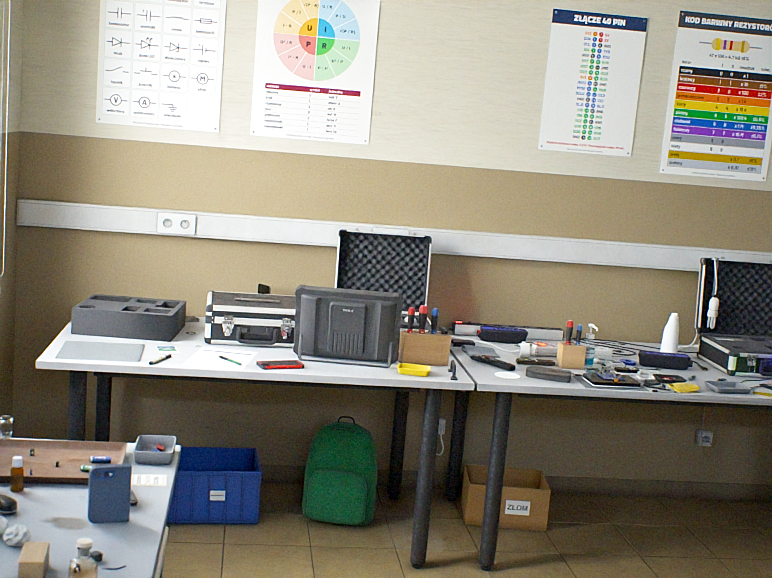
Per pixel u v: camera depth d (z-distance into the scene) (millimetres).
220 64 4334
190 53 4312
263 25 4328
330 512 4211
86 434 4540
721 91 4613
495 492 3880
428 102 4471
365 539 4136
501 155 4549
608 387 3826
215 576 3703
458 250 4543
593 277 4696
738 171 4686
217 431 4609
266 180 4445
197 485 4115
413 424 4713
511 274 4647
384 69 4424
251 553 3917
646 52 4548
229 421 4608
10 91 4081
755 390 3986
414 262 4449
